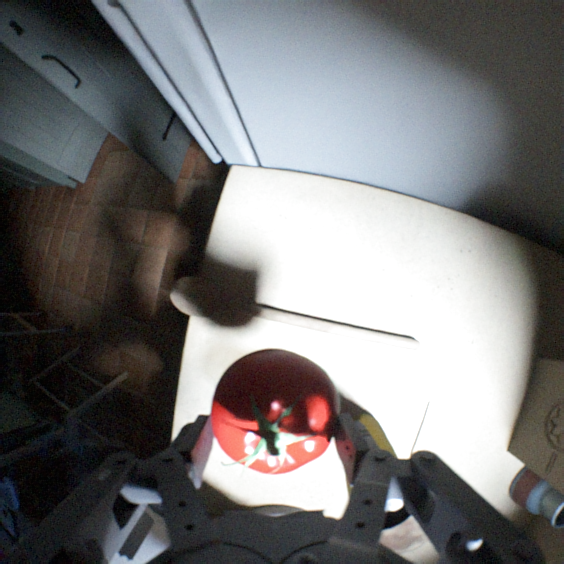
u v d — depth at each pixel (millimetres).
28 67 682
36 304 1456
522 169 167
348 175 316
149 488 67
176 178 1291
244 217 295
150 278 1295
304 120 223
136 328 1287
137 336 1284
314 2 92
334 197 282
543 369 212
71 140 1163
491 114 130
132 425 1257
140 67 727
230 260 293
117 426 1273
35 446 635
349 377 266
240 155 324
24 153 959
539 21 53
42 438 675
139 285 1303
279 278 284
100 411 1298
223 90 204
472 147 177
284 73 162
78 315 1366
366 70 140
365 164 277
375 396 260
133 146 888
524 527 199
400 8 82
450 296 256
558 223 210
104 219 1383
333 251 278
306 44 128
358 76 148
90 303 1353
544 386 202
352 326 270
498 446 228
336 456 260
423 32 92
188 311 287
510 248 247
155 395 1247
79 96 535
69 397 1347
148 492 66
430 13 78
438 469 65
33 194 1581
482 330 247
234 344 285
